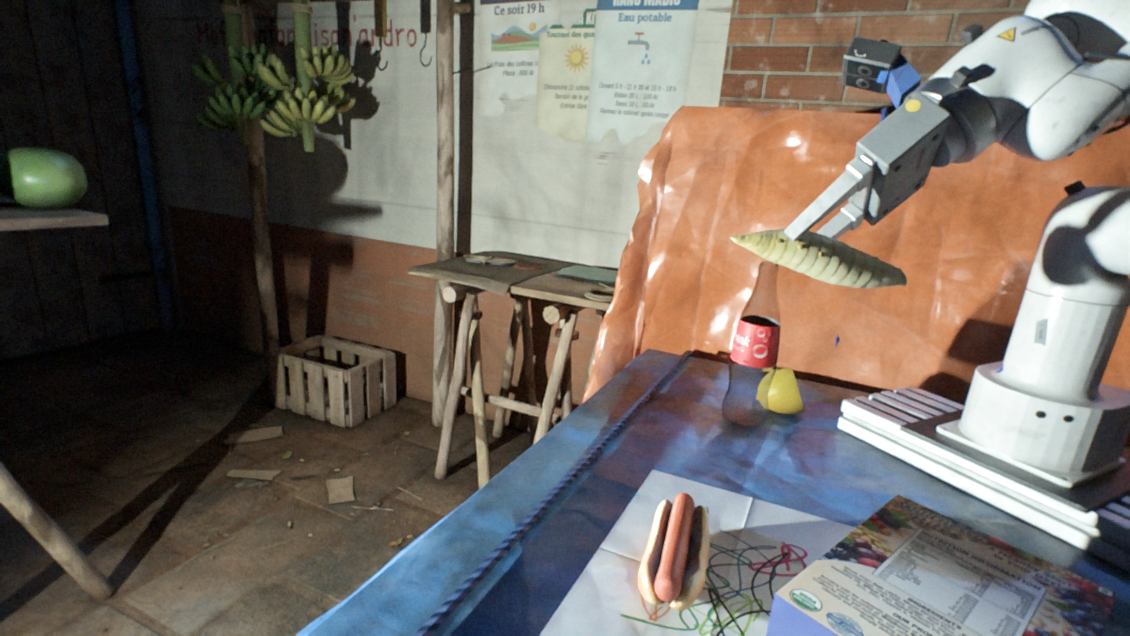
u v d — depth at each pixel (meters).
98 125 2.758
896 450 0.693
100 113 2.757
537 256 2.213
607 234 2.076
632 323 1.119
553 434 0.684
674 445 0.681
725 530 0.529
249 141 2.458
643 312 1.116
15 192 1.209
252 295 2.932
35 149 1.226
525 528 0.495
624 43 1.893
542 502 0.531
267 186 2.714
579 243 2.129
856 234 0.923
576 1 1.928
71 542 1.336
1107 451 0.590
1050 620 0.367
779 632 0.369
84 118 2.706
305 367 2.334
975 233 0.866
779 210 0.959
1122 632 0.449
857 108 1.671
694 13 1.786
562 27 1.965
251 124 2.437
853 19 1.626
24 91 2.507
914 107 0.454
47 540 1.294
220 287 3.020
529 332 2.198
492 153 2.189
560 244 2.161
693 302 1.055
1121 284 0.560
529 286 1.694
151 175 2.987
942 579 0.395
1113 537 0.526
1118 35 0.460
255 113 2.173
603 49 1.926
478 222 2.285
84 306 2.843
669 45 1.838
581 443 0.669
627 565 0.473
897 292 0.937
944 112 0.445
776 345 0.714
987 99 0.460
